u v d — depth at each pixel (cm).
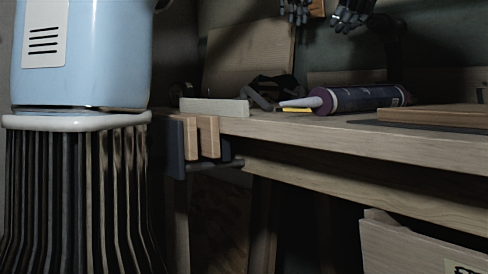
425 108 69.7
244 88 115.0
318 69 156.2
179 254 120.8
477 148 51.5
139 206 79.4
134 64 80.4
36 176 74.9
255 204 156.4
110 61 76.0
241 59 187.5
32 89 80.5
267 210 150.6
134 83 80.0
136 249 76.2
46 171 73.7
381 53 134.4
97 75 74.5
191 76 225.4
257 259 149.2
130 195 77.8
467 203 59.7
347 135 67.6
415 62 124.7
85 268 68.9
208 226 171.8
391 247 63.8
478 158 51.3
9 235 77.3
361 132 65.5
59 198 71.7
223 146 99.6
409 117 68.3
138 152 80.9
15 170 78.2
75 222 72.7
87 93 74.1
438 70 117.0
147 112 83.6
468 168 52.2
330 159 80.4
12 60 85.9
